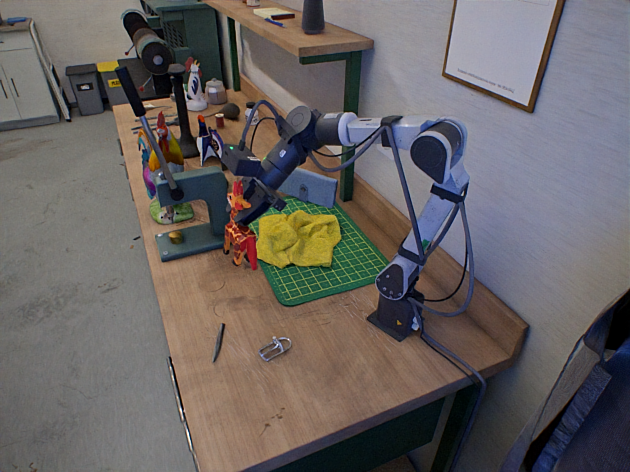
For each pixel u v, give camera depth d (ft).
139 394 6.016
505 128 2.538
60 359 6.500
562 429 1.952
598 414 1.843
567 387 2.084
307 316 3.137
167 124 5.991
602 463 1.838
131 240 8.925
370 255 3.683
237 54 6.922
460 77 2.736
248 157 2.551
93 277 8.004
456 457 3.195
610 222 2.086
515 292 2.772
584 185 2.166
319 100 4.761
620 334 1.978
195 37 7.602
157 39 7.217
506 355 2.840
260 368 2.776
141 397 5.978
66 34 14.100
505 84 2.433
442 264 3.280
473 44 2.574
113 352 6.607
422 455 4.497
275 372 2.751
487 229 2.872
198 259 3.670
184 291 3.356
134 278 7.977
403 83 3.326
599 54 1.944
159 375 6.270
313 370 2.761
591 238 2.199
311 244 3.746
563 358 2.538
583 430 1.908
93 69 14.162
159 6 7.140
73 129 13.744
